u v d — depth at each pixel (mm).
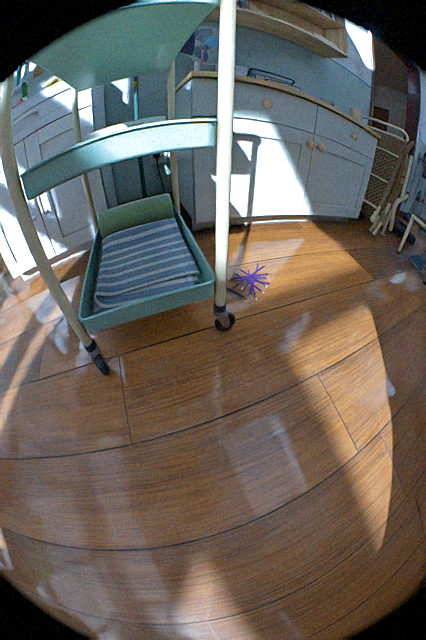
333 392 403
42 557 113
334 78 475
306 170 658
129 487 283
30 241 178
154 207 526
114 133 141
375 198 863
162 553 209
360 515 229
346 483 280
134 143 163
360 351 467
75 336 479
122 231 492
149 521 248
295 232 839
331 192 776
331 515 244
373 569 123
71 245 640
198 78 310
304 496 278
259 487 296
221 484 301
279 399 399
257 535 238
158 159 790
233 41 73
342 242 834
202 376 429
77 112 249
